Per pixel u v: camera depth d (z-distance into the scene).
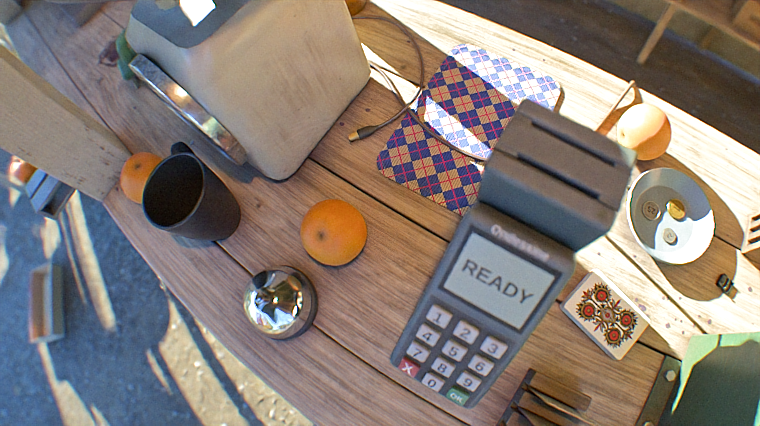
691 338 0.328
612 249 0.387
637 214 0.400
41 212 0.344
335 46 0.395
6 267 1.200
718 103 1.530
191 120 0.298
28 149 0.301
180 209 0.378
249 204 0.426
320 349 0.348
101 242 1.289
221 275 0.384
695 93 1.560
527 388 0.316
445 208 0.419
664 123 0.382
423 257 0.393
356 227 0.358
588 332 0.337
